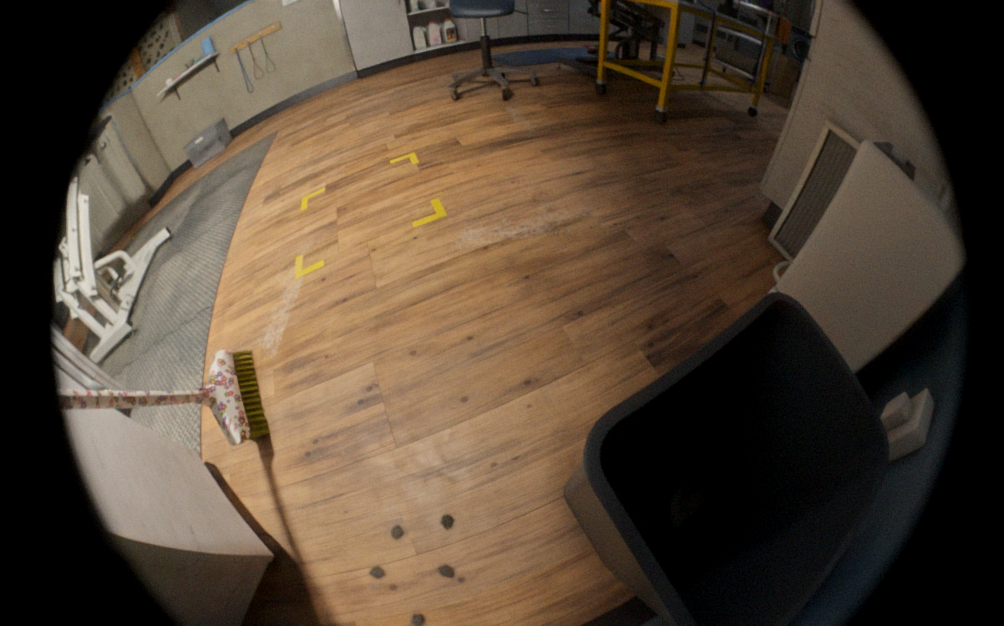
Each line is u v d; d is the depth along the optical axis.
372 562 0.398
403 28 2.021
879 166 0.187
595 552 0.403
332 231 0.883
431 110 1.413
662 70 1.713
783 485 0.262
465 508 0.458
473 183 0.958
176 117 1.465
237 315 0.721
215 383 0.430
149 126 1.286
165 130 1.459
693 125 1.246
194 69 1.253
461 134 1.190
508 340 0.635
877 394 0.306
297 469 0.489
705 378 0.332
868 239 0.247
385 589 0.370
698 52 3.071
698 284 0.688
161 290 0.832
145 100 1.070
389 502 0.463
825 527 0.135
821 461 0.212
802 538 0.151
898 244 0.197
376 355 0.630
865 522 0.125
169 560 0.141
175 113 1.429
